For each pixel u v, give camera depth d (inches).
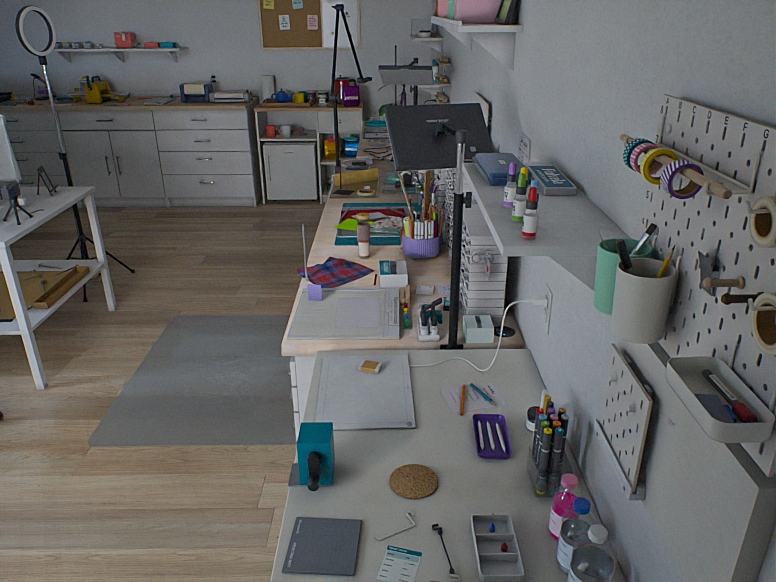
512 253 39.59
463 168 59.65
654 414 34.60
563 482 43.29
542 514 47.20
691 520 30.43
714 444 28.23
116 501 90.06
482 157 57.33
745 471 25.78
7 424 106.82
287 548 44.31
